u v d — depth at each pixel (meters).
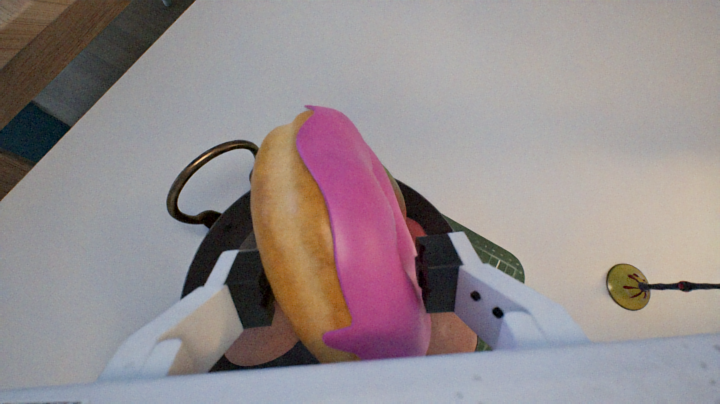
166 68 0.392
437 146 0.392
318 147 0.088
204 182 0.356
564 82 0.435
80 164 0.351
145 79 0.385
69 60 0.449
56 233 0.329
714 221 0.395
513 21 0.458
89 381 0.296
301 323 0.080
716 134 0.432
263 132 0.379
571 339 0.062
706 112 0.441
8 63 0.389
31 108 0.621
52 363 0.297
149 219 0.340
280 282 0.080
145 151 0.361
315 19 0.430
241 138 0.374
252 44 0.411
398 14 0.444
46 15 0.366
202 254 0.302
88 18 0.445
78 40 0.447
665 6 0.491
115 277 0.322
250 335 0.262
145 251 0.331
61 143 0.355
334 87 0.404
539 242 0.369
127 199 0.344
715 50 0.474
